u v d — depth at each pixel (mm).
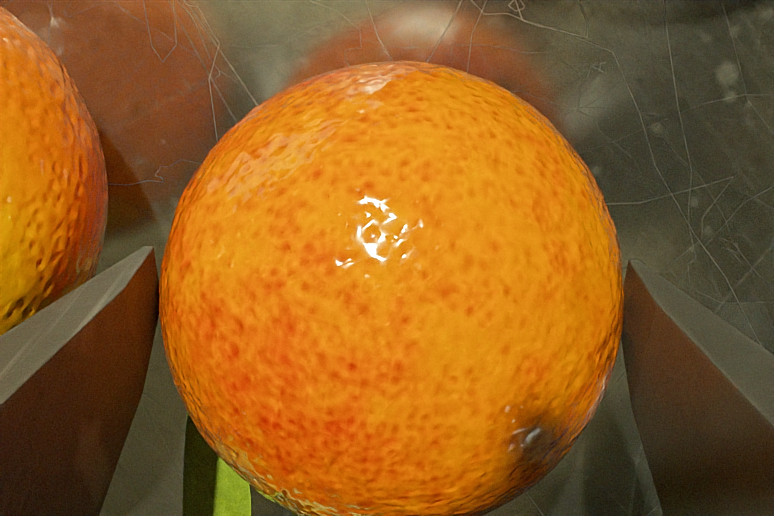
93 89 162
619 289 117
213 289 105
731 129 153
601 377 116
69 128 125
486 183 103
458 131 106
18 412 87
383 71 117
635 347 119
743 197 158
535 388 104
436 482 106
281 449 106
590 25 149
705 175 157
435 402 100
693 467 101
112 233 173
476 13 150
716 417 95
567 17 149
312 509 114
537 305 102
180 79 160
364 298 98
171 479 197
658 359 110
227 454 115
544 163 110
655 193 159
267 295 101
